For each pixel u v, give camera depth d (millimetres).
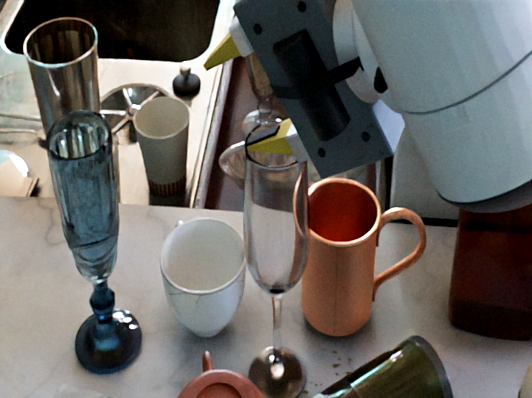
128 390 818
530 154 400
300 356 842
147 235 960
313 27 559
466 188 419
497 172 406
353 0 411
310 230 802
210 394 707
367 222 853
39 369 836
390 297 892
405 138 918
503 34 382
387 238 950
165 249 842
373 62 522
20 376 831
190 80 1369
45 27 1155
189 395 704
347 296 825
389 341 852
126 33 1802
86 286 910
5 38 1494
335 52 562
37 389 820
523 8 383
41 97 1122
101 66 1420
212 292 798
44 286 911
